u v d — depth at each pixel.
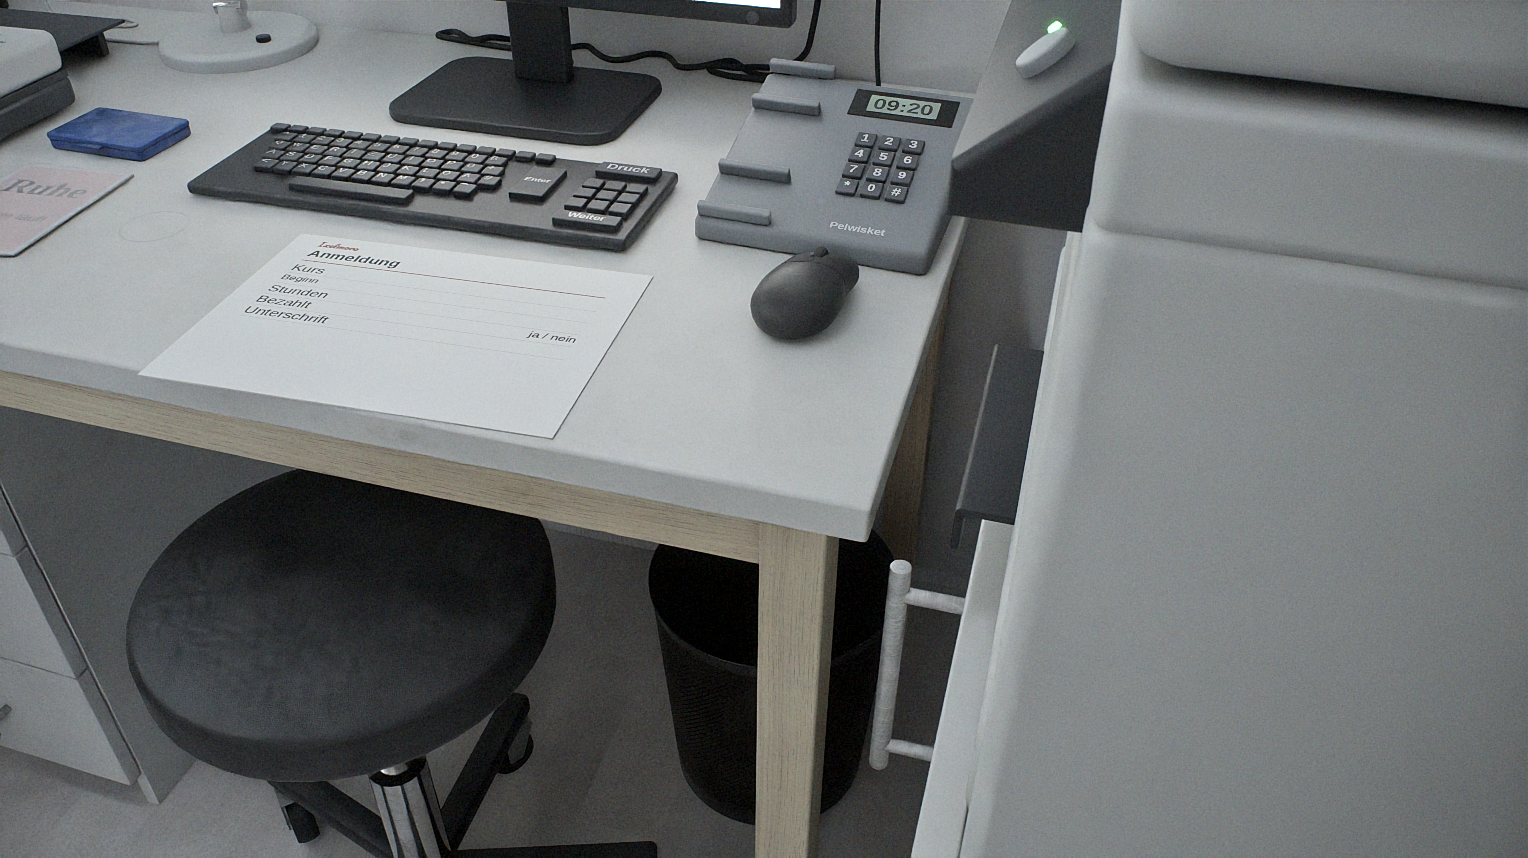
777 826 0.930
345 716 0.831
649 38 1.282
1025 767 0.368
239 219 0.958
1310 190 0.241
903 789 1.398
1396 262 0.245
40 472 1.111
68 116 1.139
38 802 1.365
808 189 0.932
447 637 0.886
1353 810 0.340
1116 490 0.298
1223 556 0.300
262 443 0.848
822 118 0.986
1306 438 0.274
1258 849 0.361
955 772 0.480
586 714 1.485
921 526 1.579
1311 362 0.263
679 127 1.118
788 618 0.787
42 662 1.204
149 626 0.895
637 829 1.350
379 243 0.923
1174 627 0.318
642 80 1.186
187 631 0.887
